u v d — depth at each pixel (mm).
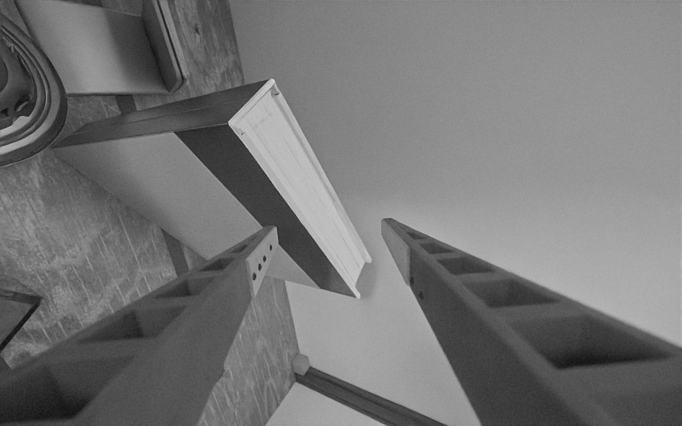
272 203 158
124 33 251
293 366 558
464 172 296
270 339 491
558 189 260
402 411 467
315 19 317
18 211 211
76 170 240
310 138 378
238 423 435
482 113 269
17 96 144
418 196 331
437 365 408
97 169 221
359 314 451
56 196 229
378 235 378
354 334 474
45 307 228
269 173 135
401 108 305
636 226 242
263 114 132
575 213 260
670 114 209
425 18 264
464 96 271
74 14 222
